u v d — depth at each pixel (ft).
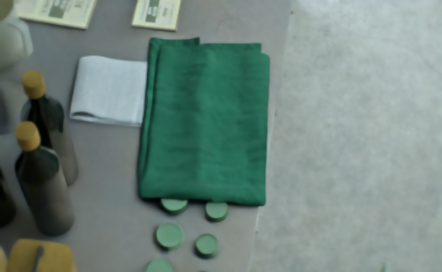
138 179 5.411
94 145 5.565
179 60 5.841
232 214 5.343
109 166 5.494
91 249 5.226
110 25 6.014
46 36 5.968
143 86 5.756
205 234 5.222
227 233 5.283
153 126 5.560
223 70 5.805
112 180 5.448
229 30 5.999
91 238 5.260
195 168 5.391
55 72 5.828
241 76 5.780
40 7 6.061
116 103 5.687
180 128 5.582
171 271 5.108
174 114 5.642
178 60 5.841
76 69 5.840
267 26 6.018
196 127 5.541
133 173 5.472
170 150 5.515
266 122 5.584
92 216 5.330
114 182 5.441
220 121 5.619
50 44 5.936
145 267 5.175
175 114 5.641
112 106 5.675
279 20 6.043
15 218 5.318
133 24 5.995
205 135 5.532
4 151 5.539
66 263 4.270
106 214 5.337
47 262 4.271
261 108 5.619
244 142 5.545
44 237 5.260
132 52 5.907
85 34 5.977
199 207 5.364
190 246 5.241
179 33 5.985
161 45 5.868
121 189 5.419
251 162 5.473
